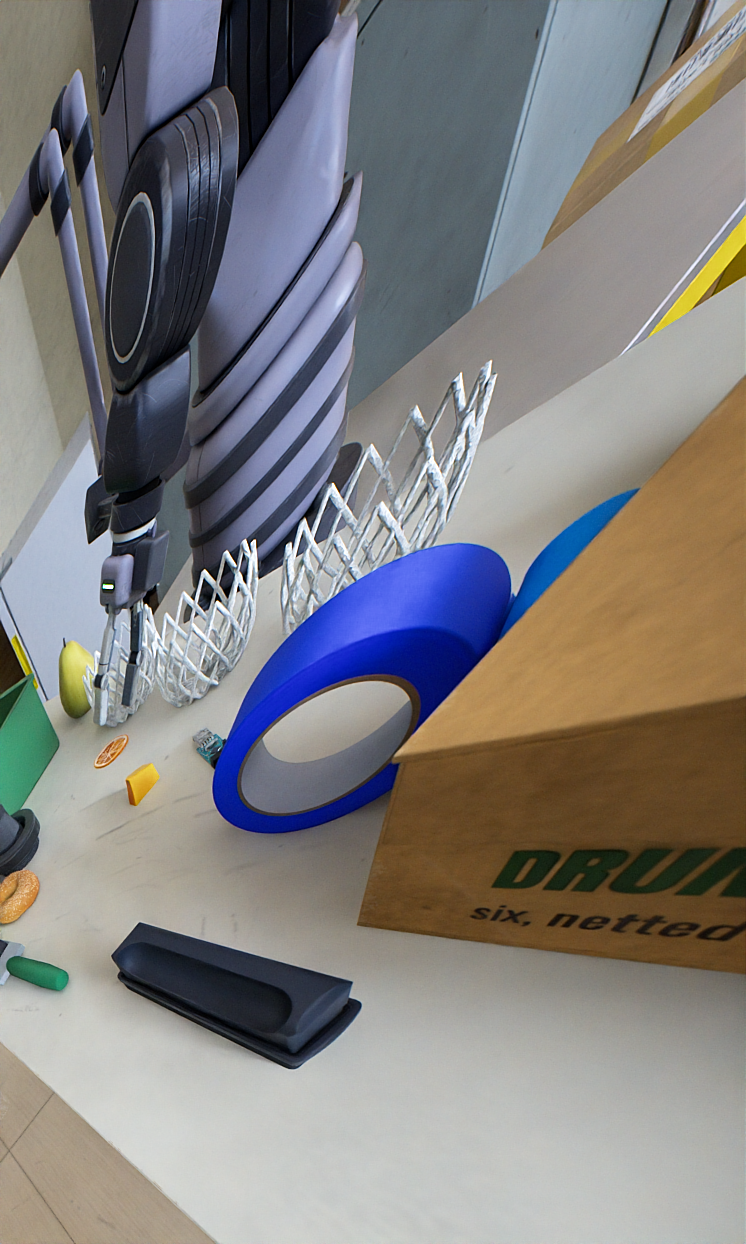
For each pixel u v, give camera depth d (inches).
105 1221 38.70
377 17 39.13
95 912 15.10
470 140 39.89
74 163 18.81
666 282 15.12
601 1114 5.90
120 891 14.58
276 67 14.23
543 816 5.18
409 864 6.86
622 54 40.88
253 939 10.19
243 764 9.58
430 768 5.39
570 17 37.30
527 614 5.22
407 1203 6.63
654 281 15.40
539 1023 6.56
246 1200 8.01
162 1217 35.29
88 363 21.23
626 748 4.39
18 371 74.91
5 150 64.21
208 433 18.73
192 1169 8.90
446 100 39.50
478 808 5.47
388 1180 6.85
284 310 16.27
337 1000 6.90
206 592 22.83
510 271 44.43
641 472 9.18
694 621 4.25
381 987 8.00
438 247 43.08
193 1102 9.48
